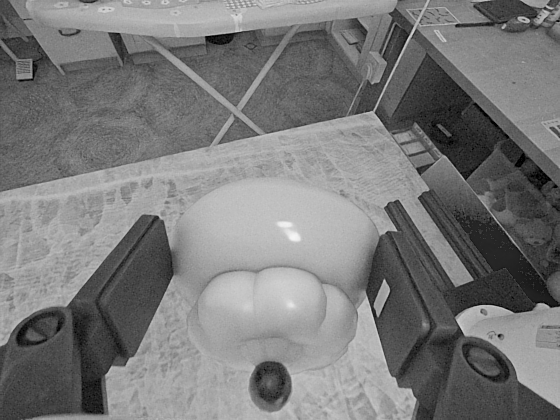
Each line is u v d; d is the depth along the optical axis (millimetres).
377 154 493
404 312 78
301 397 307
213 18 570
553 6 813
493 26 866
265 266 94
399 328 80
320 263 95
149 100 1689
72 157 1445
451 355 63
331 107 1740
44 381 54
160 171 451
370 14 665
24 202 411
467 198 949
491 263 904
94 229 395
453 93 1555
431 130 1303
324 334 88
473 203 933
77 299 67
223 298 86
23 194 417
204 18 567
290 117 1676
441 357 67
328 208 96
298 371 111
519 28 845
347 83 1868
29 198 414
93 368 71
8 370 55
